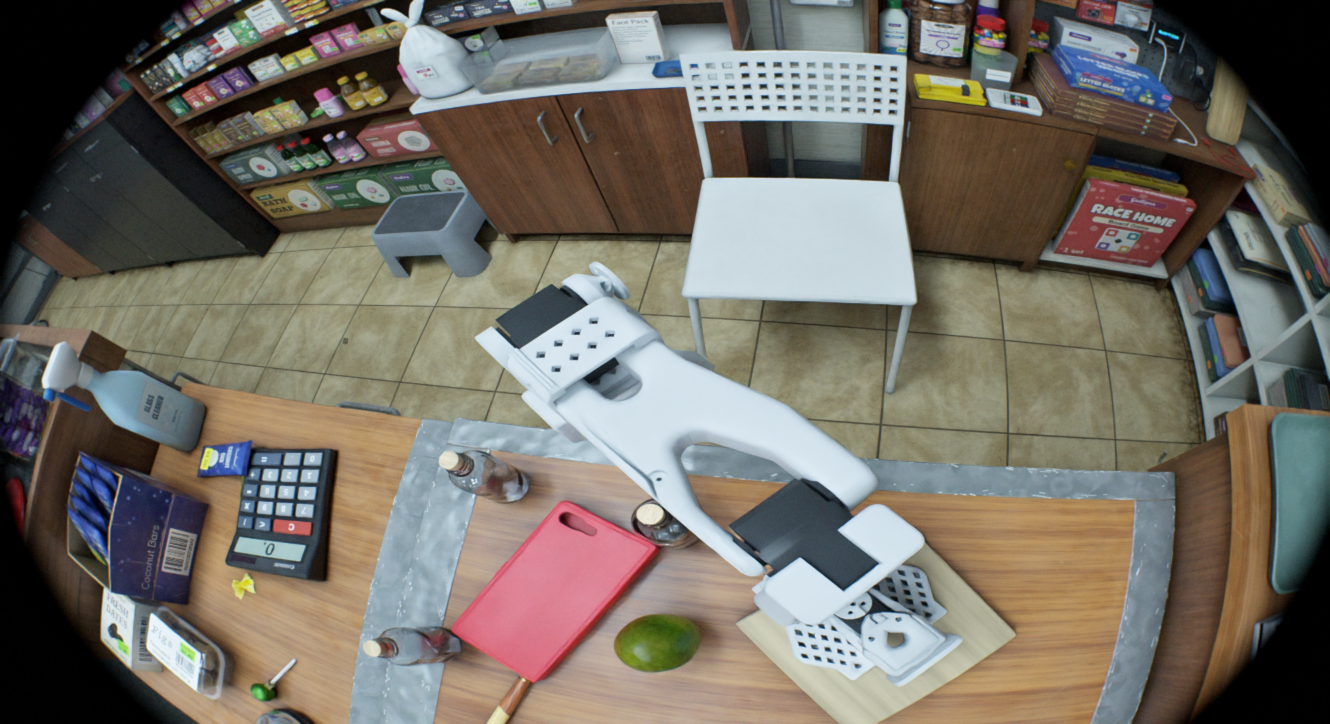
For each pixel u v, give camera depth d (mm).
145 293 2213
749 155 1294
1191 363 1250
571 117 1187
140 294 2226
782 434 205
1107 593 354
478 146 1315
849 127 1492
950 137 1042
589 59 1086
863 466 196
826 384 1414
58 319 2470
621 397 304
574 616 405
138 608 433
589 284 245
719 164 1294
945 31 902
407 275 1806
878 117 983
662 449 210
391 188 1794
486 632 406
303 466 538
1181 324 1311
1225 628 226
